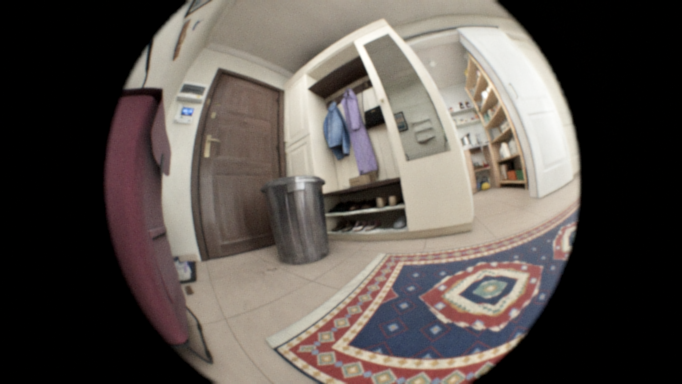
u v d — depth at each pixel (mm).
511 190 1152
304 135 1553
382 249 913
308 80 1636
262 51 1345
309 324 299
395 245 929
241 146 1305
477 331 95
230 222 1082
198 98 804
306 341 222
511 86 492
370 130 1474
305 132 1545
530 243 204
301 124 1594
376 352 168
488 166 1961
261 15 735
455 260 472
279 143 1720
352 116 1472
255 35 1018
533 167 493
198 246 748
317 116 1652
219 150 1093
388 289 444
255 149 1445
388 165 1370
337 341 224
